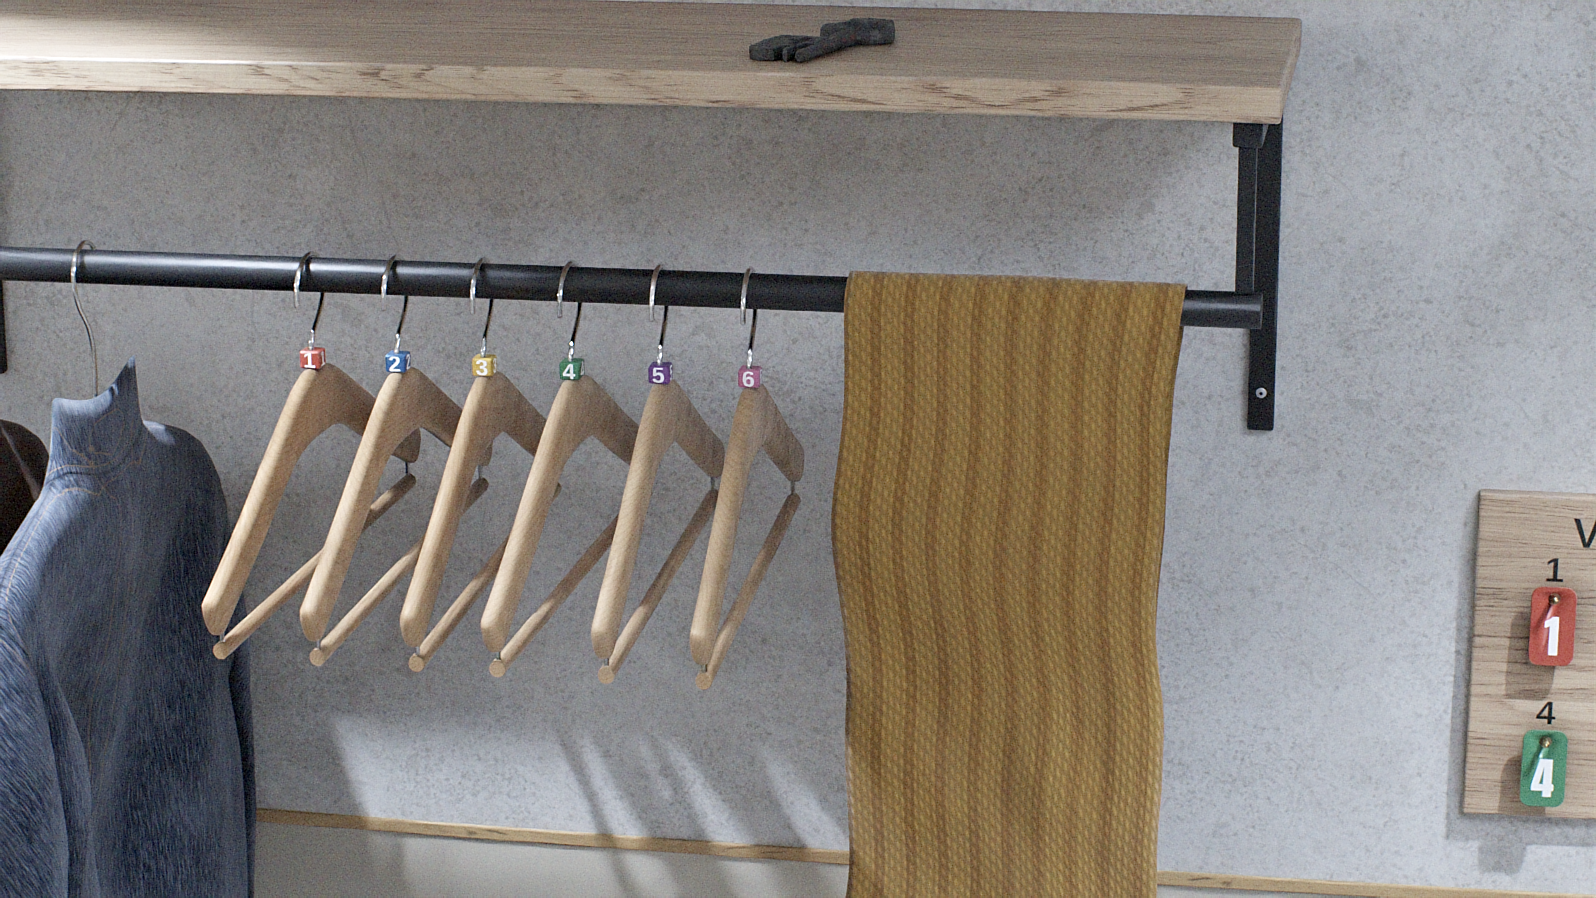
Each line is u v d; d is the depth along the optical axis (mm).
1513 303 2544
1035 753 2369
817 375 2657
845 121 2602
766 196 2628
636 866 2788
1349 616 2628
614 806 2780
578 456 2709
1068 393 2304
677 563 2435
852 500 2348
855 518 2352
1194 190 2567
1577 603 2576
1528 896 2653
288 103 2680
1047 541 2331
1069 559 2336
